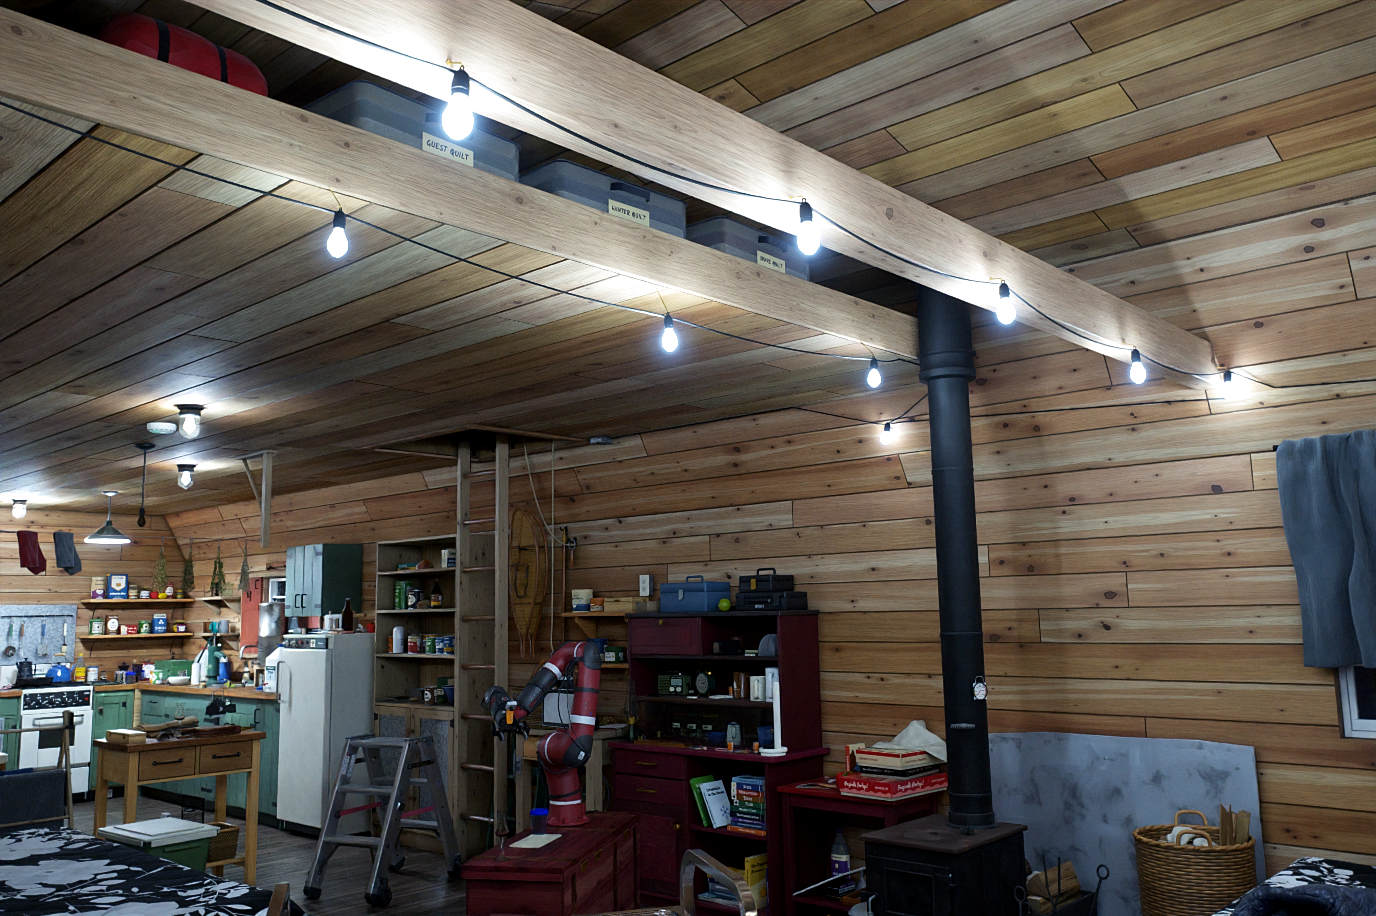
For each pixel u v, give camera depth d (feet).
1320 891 8.192
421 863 20.919
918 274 8.530
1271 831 12.859
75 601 30.910
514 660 22.430
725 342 12.997
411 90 11.890
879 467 16.745
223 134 7.503
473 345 12.905
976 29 10.187
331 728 23.303
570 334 12.478
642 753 17.886
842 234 7.583
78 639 30.856
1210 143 11.223
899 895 12.999
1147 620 14.034
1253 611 13.208
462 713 21.080
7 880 11.770
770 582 17.226
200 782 27.090
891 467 16.614
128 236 9.029
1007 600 15.339
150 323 11.667
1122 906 13.785
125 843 14.637
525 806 19.515
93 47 6.936
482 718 20.614
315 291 10.636
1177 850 12.119
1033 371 14.652
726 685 18.565
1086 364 14.182
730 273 11.381
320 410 16.746
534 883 12.892
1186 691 13.637
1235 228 12.514
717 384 15.380
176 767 18.622
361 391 15.379
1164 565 13.958
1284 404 12.945
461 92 5.049
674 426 18.797
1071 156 11.754
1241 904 8.522
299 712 23.894
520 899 12.901
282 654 24.624
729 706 17.263
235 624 30.759
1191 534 13.771
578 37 5.860
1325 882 10.126
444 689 22.251
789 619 16.924
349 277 10.219
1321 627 12.345
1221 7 9.512
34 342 12.361
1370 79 10.050
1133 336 11.321
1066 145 11.593
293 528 28.475
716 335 12.639
